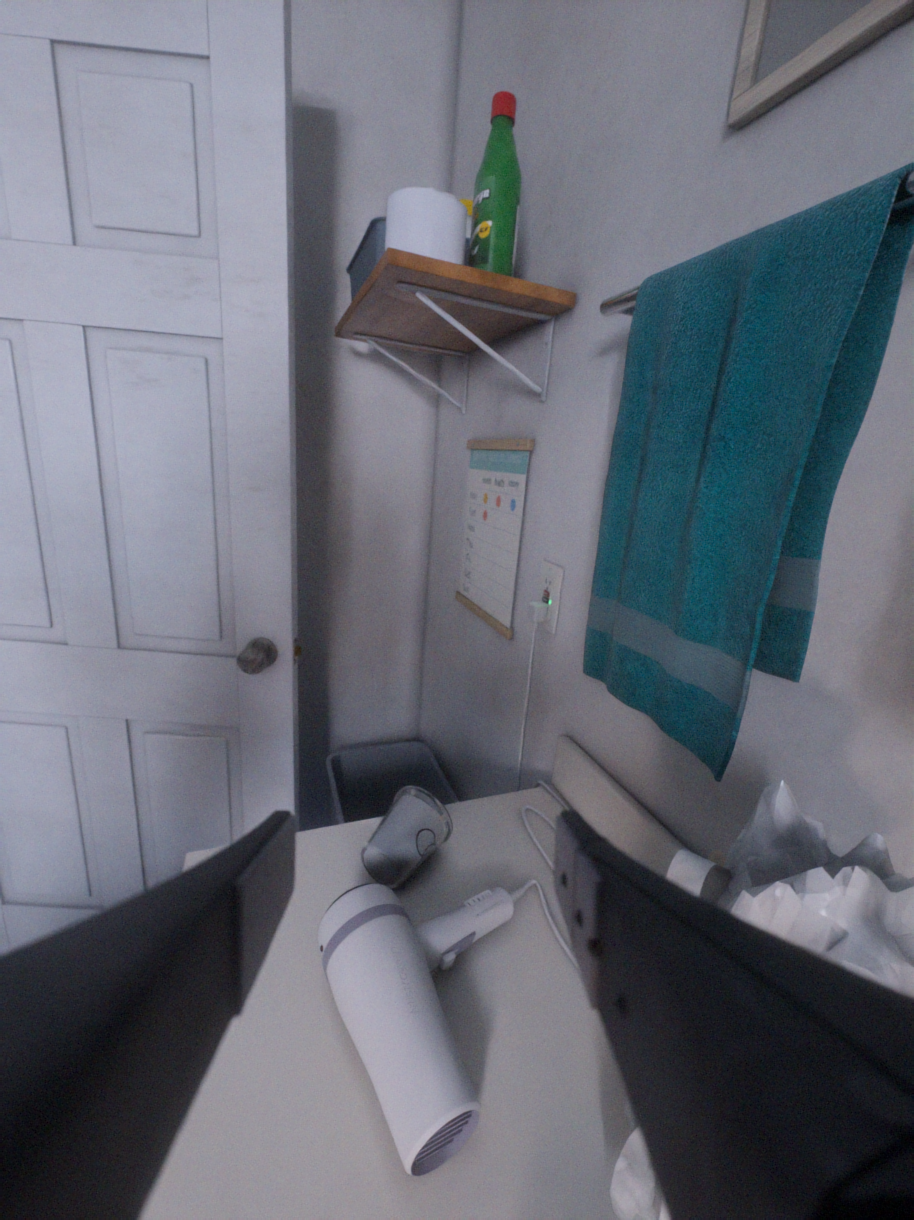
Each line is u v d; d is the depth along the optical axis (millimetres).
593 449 746
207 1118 391
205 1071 72
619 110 675
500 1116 408
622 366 682
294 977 500
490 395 1070
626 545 553
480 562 1125
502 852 684
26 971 58
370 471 1372
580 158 757
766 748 501
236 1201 350
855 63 412
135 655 1049
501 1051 453
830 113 431
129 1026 54
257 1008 470
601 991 82
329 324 1240
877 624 408
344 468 1345
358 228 1207
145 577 1008
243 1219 342
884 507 401
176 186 833
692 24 561
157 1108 59
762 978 59
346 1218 347
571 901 98
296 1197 354
